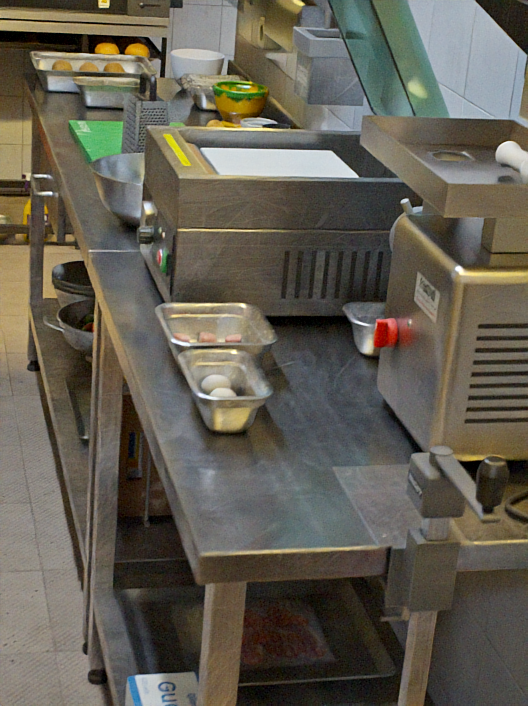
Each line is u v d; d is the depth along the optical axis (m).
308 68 2.781
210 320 2.211
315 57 2.757
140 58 4.075
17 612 3.102
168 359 2.160
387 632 2.735
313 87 2.778
